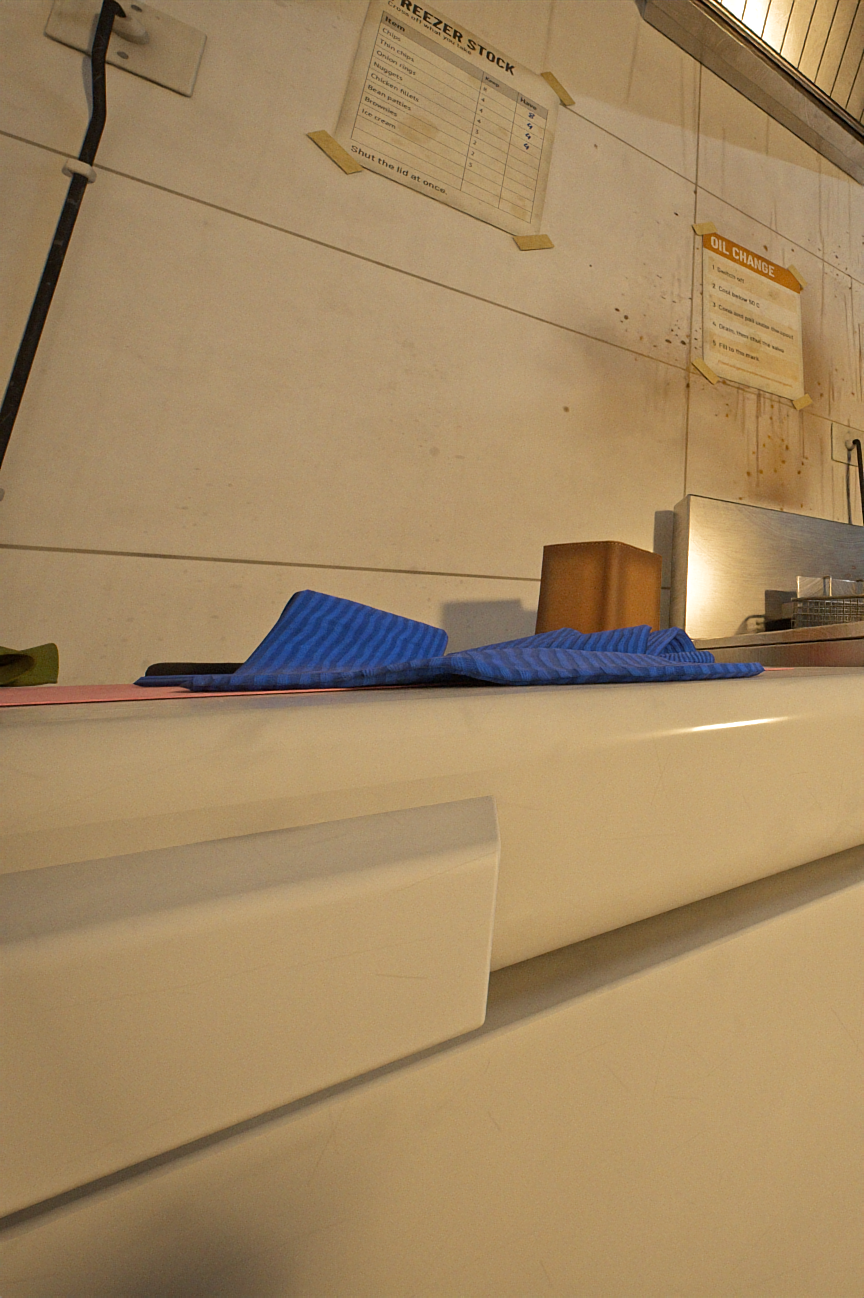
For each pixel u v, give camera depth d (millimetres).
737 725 128
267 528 457
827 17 870
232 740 78
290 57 516
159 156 449
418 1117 85
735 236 847
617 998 106
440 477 543
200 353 447
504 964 95
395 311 540
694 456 738
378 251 538
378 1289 79
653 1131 106
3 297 387
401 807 86
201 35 473
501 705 103
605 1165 100
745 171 882
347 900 59
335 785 82
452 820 79
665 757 115
